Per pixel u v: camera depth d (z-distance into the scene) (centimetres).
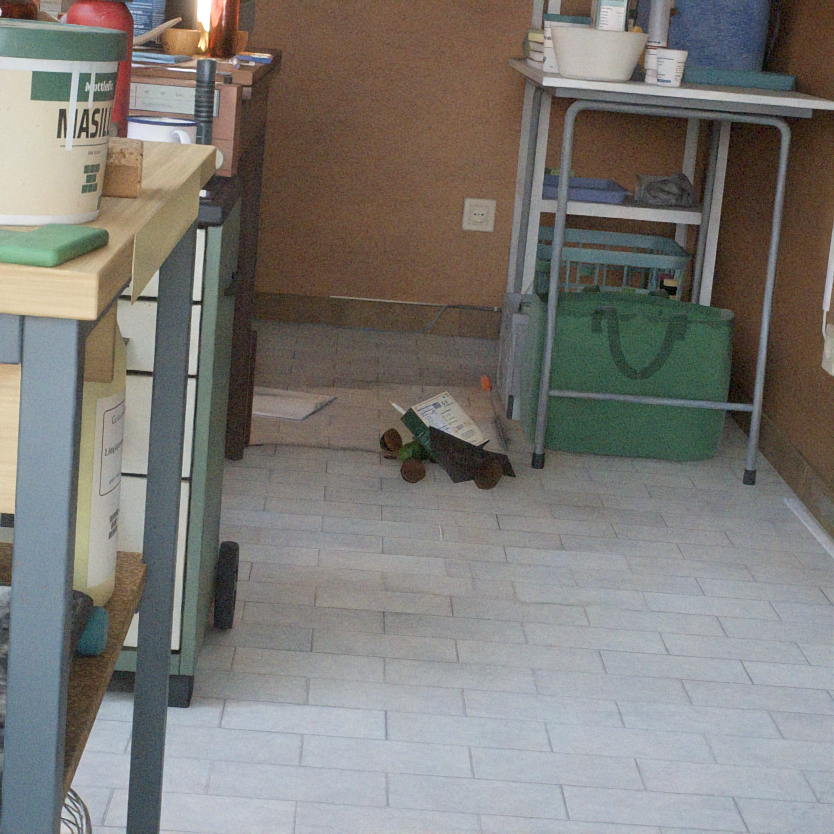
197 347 233.8
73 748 117.1
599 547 332.5
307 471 366.5
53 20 276.0
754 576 323.3
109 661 132.3
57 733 91.7
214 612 268.5
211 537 256.4
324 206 516.1
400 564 312.8
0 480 92.8
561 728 248.5
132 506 237.6
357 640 275.0
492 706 254.1
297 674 259.5
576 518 349.8
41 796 92.3
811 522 359.2
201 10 305.1
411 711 249.9
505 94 511.1
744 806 229.0
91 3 235.5
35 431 88.7
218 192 242.3
